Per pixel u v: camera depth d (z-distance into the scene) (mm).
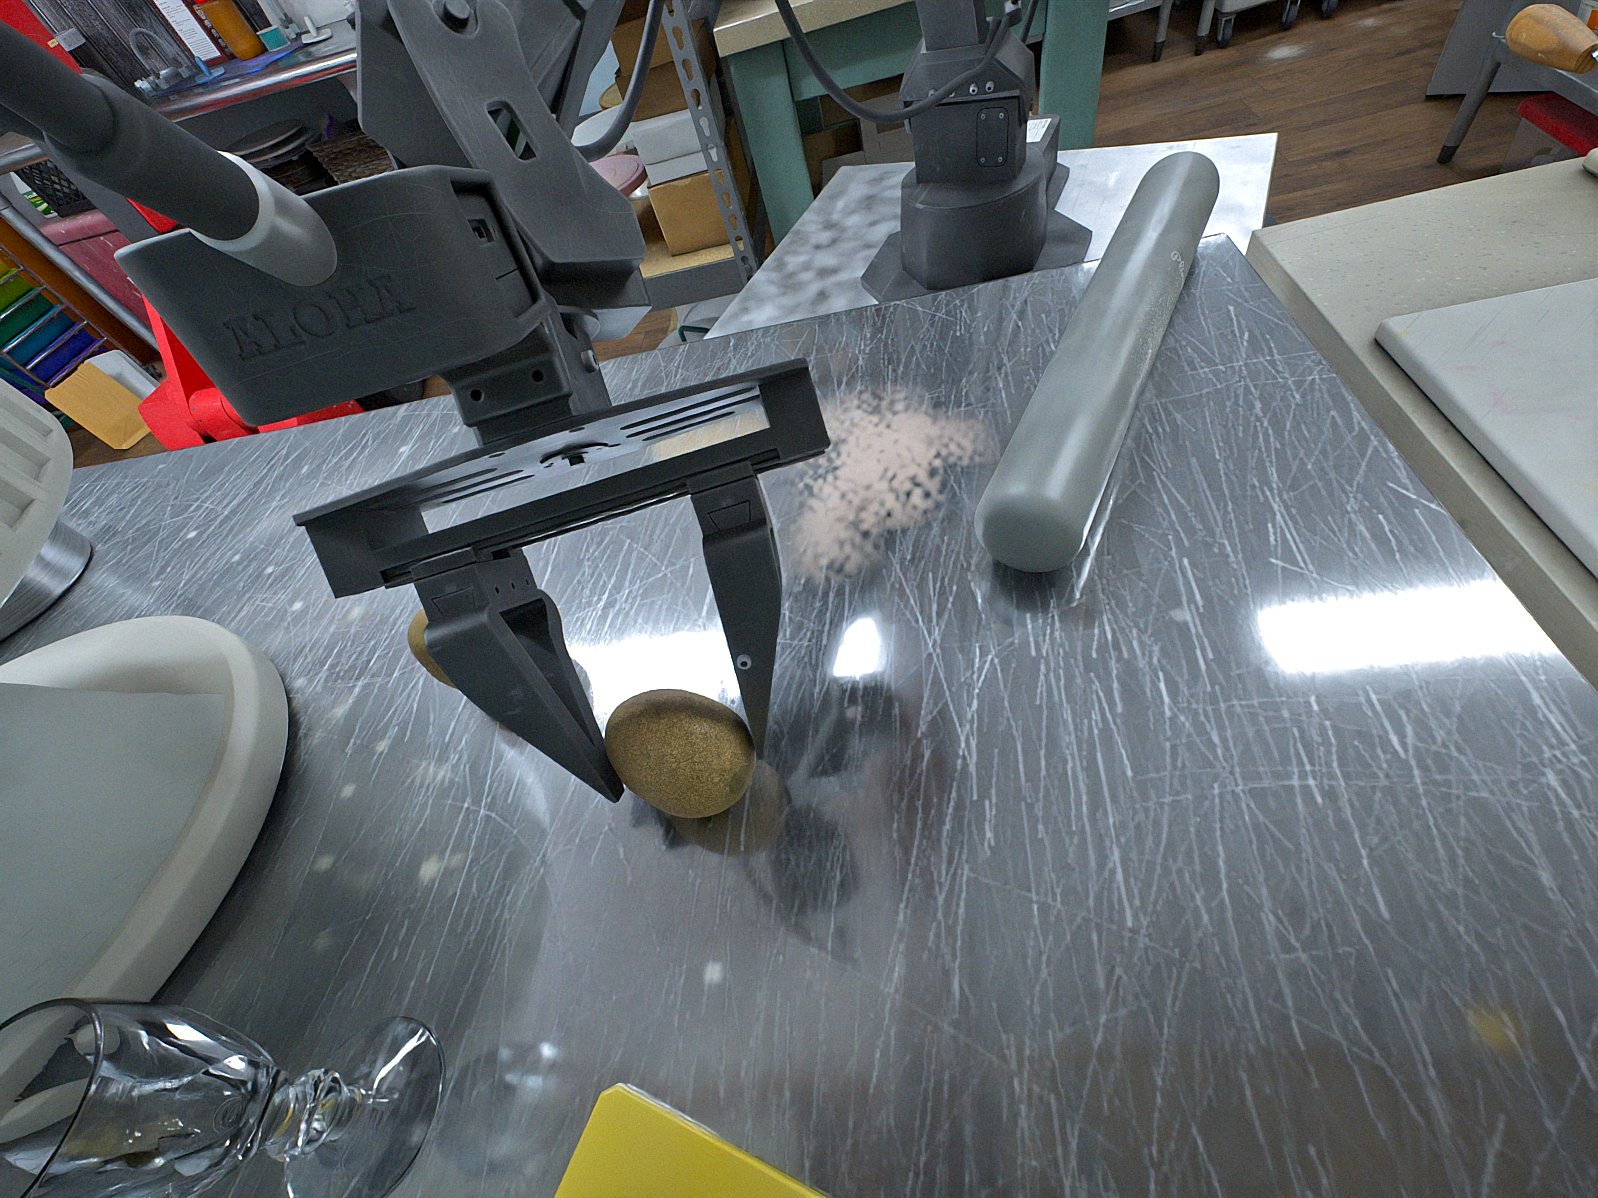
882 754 238
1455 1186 149
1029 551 252
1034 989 186
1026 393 332
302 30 2127
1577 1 1807
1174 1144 162
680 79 1048
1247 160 647
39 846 241
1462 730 201
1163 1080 169
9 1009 222
